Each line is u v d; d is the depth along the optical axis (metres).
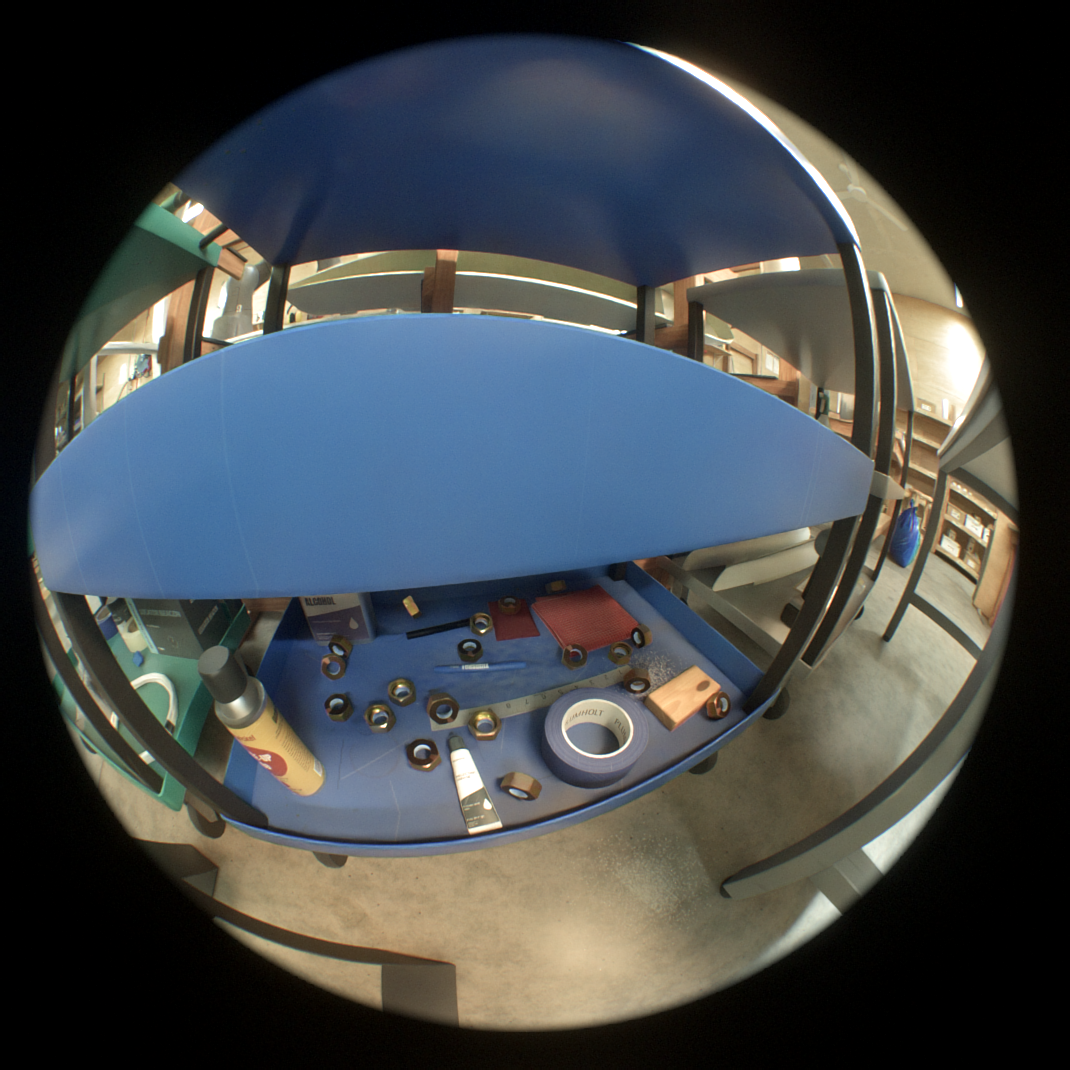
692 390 0.069
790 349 0.540
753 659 0.612
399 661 0.427
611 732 0.330
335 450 0.050
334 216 0.187
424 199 0.203
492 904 0.187
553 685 0.407
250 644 0.557
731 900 0.119
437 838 0.193
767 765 0.337
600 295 0.583
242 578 0.051
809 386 3.275
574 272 0.659
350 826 0.181
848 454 0.123
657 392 0.066
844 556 0.206
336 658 0.368
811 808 0.206
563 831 0.304
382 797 0.226
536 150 0.127
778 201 0.091
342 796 0.212
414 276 0.467
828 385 0.669
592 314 0.695
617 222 0.249
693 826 0.275
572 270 0.648
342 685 0.363
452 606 0.572
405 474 0.057
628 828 0.298
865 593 0.545
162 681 0.214
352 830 0.177
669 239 0.260
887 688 0.347
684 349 0.640
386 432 0.053
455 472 0.060
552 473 0.066
